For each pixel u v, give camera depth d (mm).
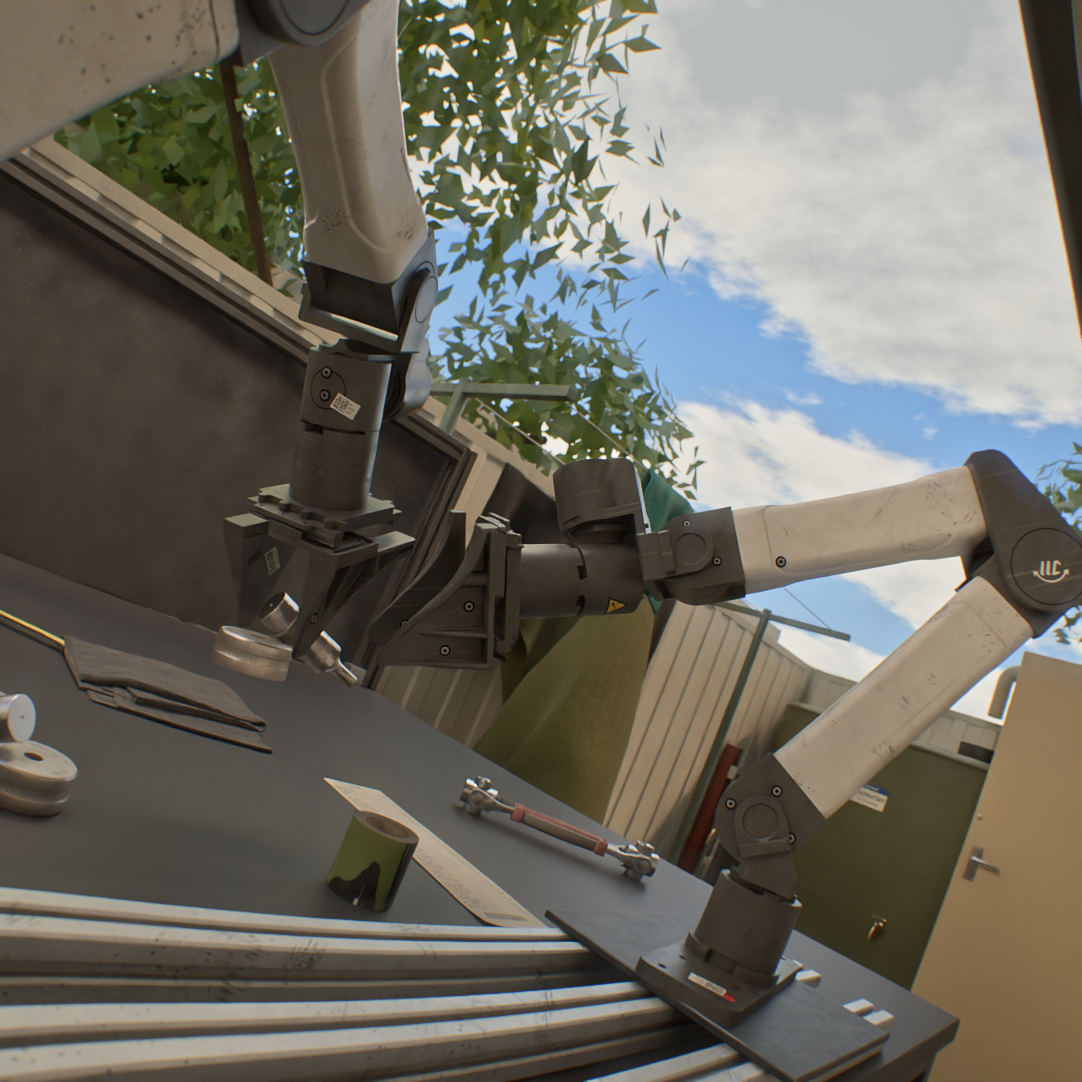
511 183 4353
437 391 2118
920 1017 688
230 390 1355
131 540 1279
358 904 461
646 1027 411
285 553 555
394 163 400
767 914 471
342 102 336
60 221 1103
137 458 1254
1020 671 3092
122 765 511
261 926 318
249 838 492
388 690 2705
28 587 964
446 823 770
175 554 1325
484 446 2803
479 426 5303
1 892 247
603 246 3537
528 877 691
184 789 526
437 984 375
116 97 214
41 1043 195
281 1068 233
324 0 253
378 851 466
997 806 2948
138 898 345
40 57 184
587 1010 368
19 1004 234
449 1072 293
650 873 854
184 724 678
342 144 360
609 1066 374
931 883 3517
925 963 2885
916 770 3793
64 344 1149
